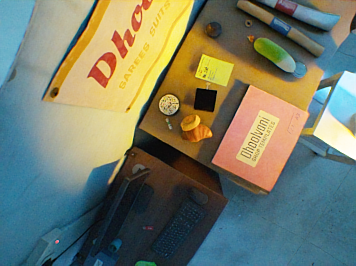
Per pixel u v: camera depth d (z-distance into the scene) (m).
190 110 0.954
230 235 1.799
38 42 0.315
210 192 1.063
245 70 0.916
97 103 0.585
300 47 0.878
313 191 1.690
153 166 1.100
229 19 0.918
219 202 1.058
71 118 0.518
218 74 0.932
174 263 1.101
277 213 1.739
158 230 1.107
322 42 0.863
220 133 0.939
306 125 1.686
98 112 0.627
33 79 0.343
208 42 0.934
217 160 0.927
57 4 0.312
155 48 0.715
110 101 0.645
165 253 1.086
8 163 0.383
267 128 0.894
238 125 0.910
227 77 0.926
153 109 0.978
